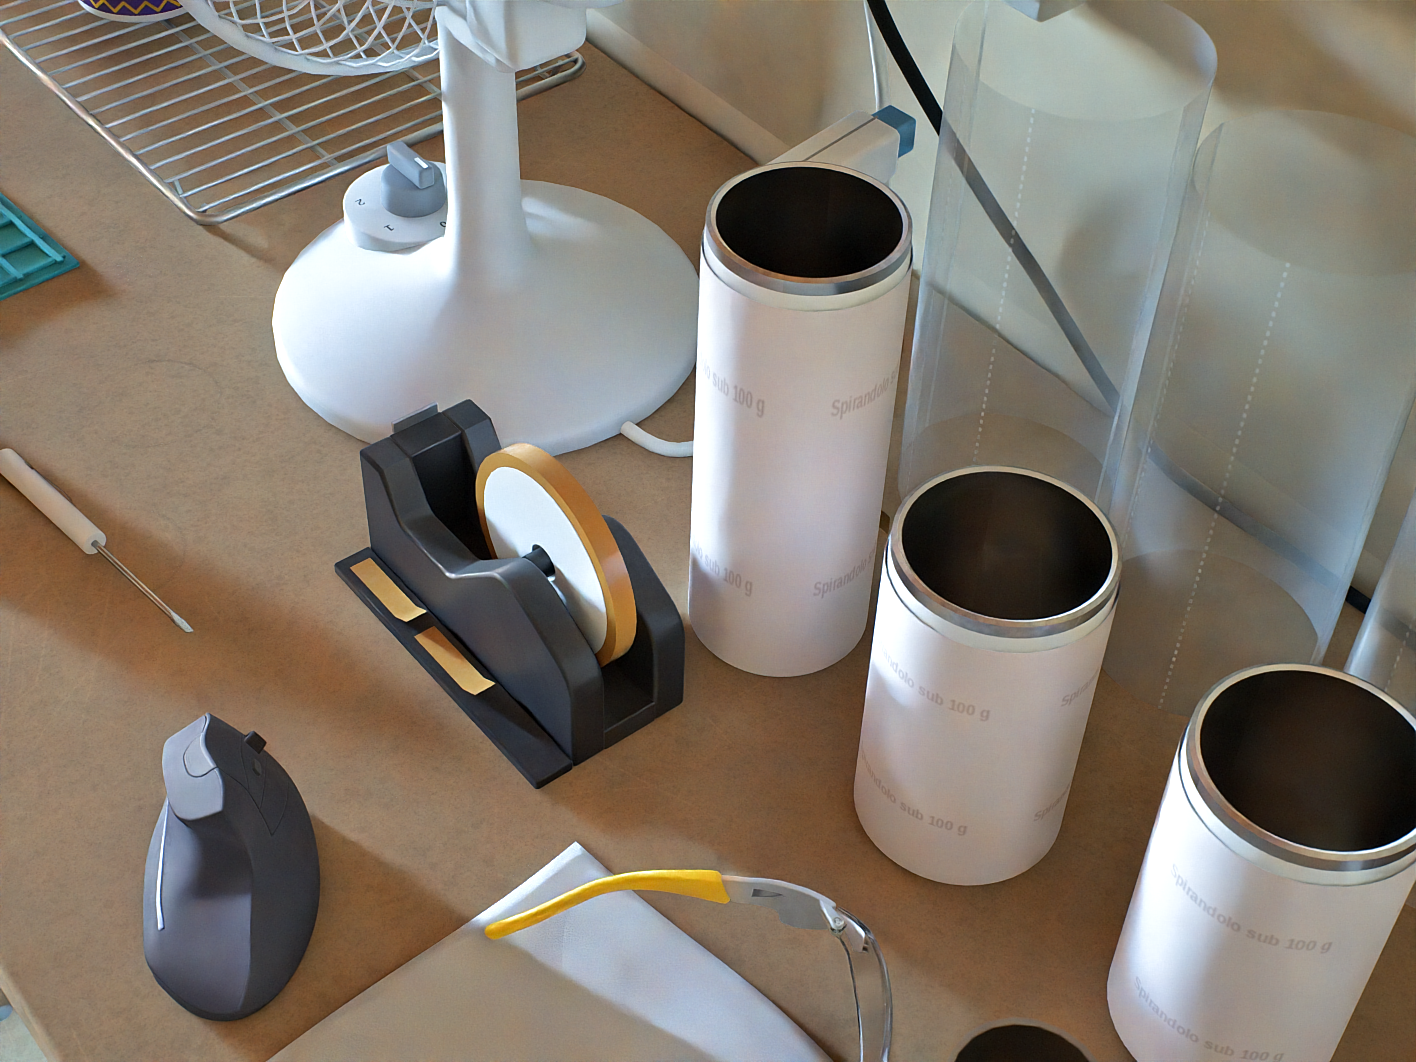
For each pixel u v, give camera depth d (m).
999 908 0.750
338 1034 0.701
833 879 0.758
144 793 0.777
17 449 0.914
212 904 0.716
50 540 0.873
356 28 1.145
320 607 0.850
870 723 0.736
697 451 0.776
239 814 0.687
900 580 0.677
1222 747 0.669
